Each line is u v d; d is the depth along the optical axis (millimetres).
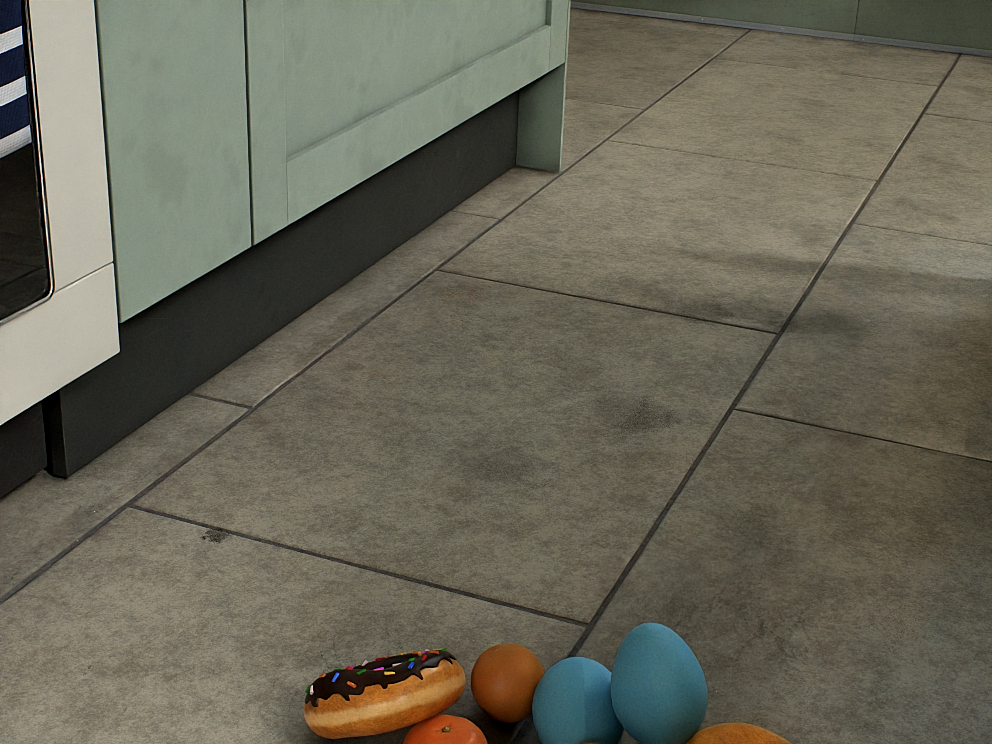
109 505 1245
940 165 2199
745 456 1360
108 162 1138
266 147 1347
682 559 1199
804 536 1237
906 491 1312
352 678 933
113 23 1109
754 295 1713
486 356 1536
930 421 1438
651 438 1386
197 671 1045
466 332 1589
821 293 1726
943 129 2376
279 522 1229
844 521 1262
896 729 1015
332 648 1075
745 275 1769
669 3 3045
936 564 1205
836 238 1897
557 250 1822
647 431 1398
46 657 1054
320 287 1638
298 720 1001
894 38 2903
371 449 1347
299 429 1378
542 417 1416
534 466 1329
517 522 1241
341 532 1218
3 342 1056
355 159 1514
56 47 1047
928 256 1849
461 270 1751
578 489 1294
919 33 2882
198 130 1241
